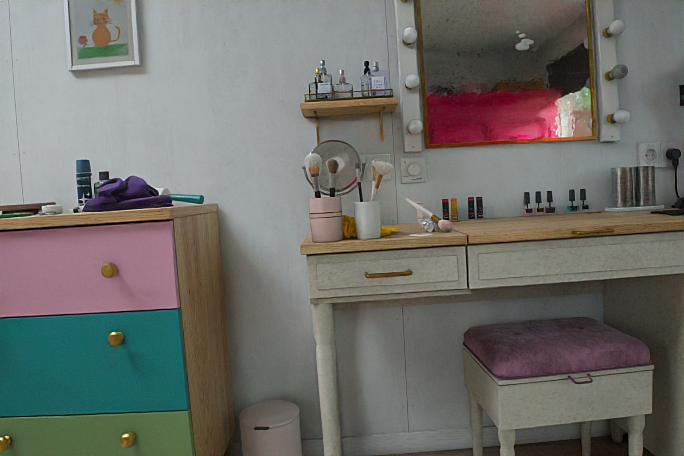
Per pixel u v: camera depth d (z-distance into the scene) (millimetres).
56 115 1573
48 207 1405
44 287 1141
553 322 1436
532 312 1633
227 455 1589
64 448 1167
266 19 1562
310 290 1132
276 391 1640
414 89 1552
